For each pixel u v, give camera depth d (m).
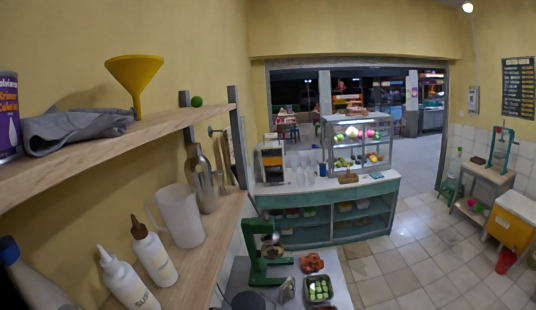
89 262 0.131
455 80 2.237
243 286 0.679
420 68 2.228
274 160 1.806
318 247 1.824
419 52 1.974
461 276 0.925
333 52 1.927
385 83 7.840
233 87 0.597
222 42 1.079
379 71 5.343
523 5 0.829
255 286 0.685
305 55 2.045
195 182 0.456
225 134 0.908
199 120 0.332
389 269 1.348
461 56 2.012
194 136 0.636
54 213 0.101
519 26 0.978
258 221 0.727
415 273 1.199
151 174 0.404
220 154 0.966
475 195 1.783
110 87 0.282
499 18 1.233
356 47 1.931
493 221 1.077
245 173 0.643
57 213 0.107
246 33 1.818
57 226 0.098
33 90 0.092
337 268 0.786
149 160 0.405
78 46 0.182
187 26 0.634
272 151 1.785
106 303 0.108
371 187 1.721
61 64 0.148
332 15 1.872
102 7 0.222
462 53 2.007
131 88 0.246
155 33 0.437
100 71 0.249
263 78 2.097
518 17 0.954
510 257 0.699
